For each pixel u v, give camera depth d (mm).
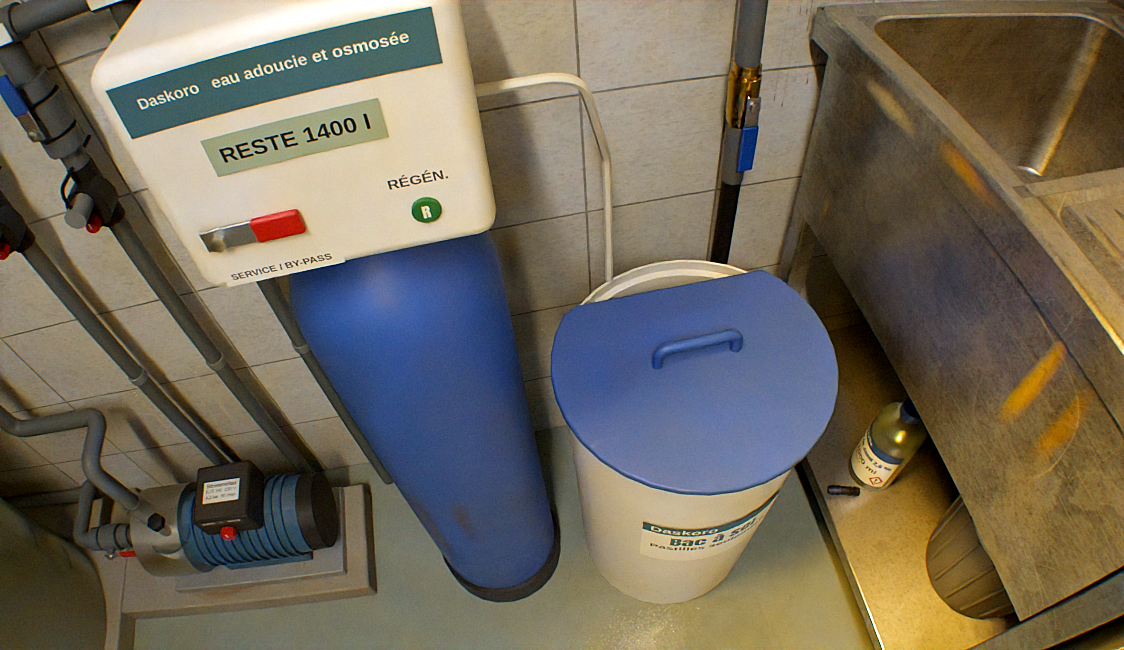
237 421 1180
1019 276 493
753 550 1198
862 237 765
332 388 1058
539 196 913
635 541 898
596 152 873
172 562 1033
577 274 1051
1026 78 806
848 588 1127
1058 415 471
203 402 1116
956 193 559
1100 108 771
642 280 913
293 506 1062
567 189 913
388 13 319
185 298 917
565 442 1384
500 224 939
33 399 1014
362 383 595
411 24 325
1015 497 538
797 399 739
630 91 807
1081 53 768
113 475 1252
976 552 779
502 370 683
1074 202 494
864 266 773
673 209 981
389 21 321
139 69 306
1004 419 546
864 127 705
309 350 970
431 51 340
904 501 1028
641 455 711
